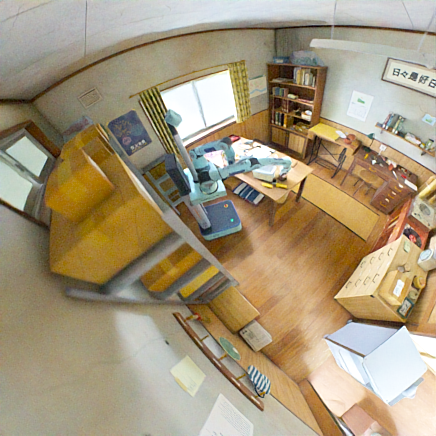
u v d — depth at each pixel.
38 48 0.218
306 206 2.312
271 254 2.041
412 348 0.543
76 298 0.338
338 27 0.862
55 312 0.243
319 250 1.931
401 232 1.219
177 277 0.775
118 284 0.445
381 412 0.657
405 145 1.348
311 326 1.475
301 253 1.965
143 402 0.216
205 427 0.233
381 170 1.594
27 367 0.109
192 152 1.435
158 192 2.401
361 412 0.674
